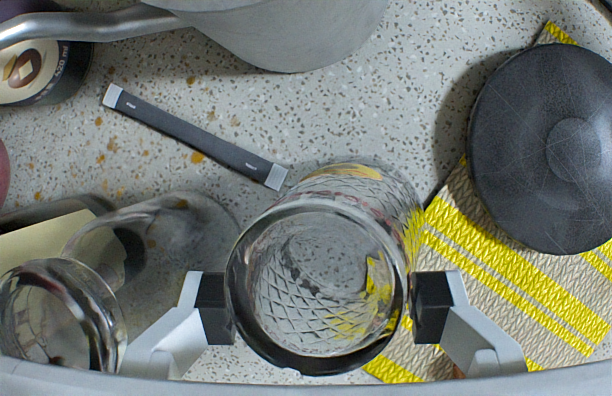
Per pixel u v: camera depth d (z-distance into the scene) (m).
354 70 0.236
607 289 0.235
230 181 0.252
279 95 0.242
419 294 0.138
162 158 0.255
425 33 0.229
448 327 0.137
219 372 0.272
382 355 0.255
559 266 0.236
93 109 0.255
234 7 0.113
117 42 0.247
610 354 0.244
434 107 0.235
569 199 0.216
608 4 0.207
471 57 0.228
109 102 0.246
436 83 0.233
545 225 0.221
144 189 0.259
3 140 0.266
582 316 0.239
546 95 0.210
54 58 0.209
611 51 0.217
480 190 0.223
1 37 0.122
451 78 0.231
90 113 0.255
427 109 0.235
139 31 0.178
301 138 0.245
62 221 0.205
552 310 0.240
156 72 0.247
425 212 0.240
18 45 0.177
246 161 0.243
